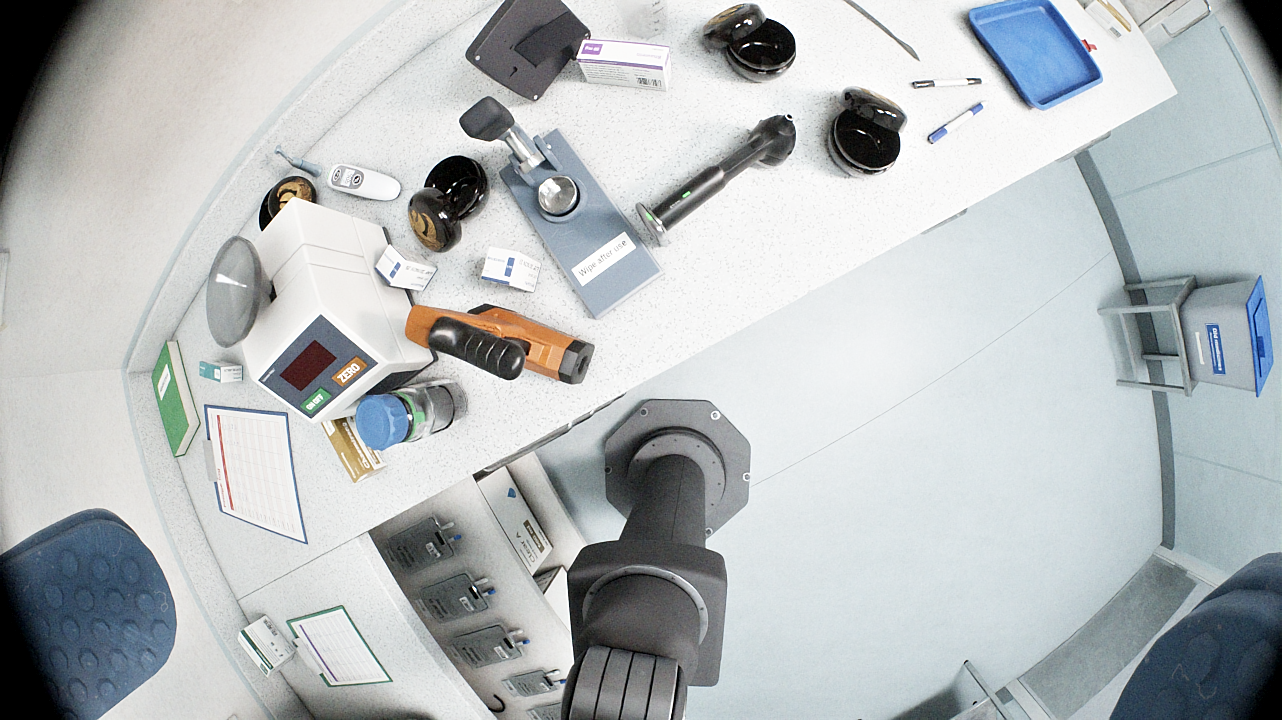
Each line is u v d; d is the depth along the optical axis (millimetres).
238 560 589
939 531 1324
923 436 1314
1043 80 396
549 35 381
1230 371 569
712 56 452
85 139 154
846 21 430
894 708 1376
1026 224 1221
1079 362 1224
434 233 444
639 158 469
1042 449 1263
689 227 468
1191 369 767
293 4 287
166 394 553
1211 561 781
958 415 1297
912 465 1323
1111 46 361
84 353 367
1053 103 379
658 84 446
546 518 1317
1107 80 375
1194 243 713
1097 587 1245
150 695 273
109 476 405
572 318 487
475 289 496
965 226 1253
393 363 413
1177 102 523
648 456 1262
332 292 354
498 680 976
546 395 495
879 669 1373
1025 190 1211
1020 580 1294
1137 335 1172
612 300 468
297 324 336
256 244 339
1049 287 1225
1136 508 1204
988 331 1268
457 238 461
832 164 448
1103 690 873
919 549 1335
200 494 594
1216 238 595
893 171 441
